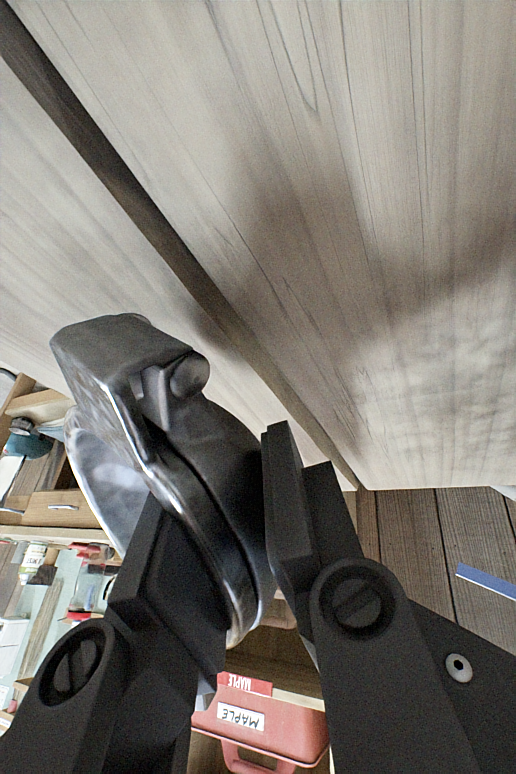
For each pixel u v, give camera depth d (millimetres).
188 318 122
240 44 58
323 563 53
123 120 69
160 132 71
